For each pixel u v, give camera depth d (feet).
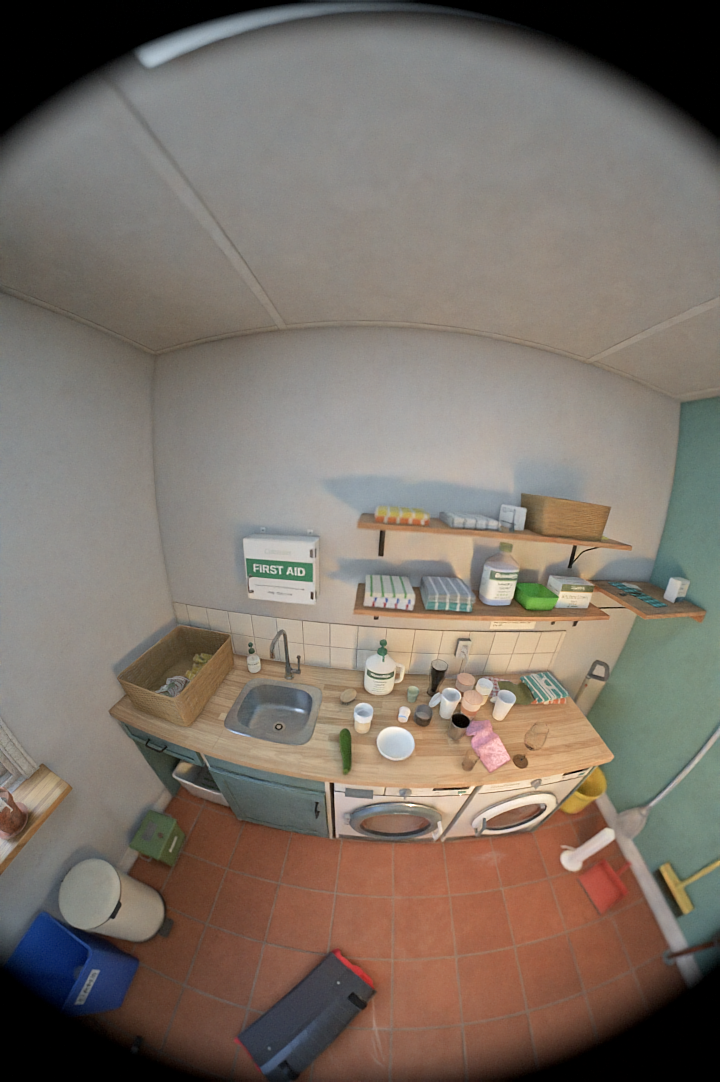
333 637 4.351
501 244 1.303
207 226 1.147
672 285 0.897
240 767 2.836
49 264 0.841
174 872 2.309
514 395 3.081
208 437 3.579
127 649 3.334
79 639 2.476
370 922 2.073
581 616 3.015
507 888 2.325
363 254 1.670
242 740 2.905
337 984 1.106
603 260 1.060
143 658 3.355
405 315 2.665
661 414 2.764
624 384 2.754
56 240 0.675
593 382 2.843
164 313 2.202
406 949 1.642
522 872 2.526
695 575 2.608
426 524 2.952
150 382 3.290
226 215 1.092
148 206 0.795
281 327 2.970
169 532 4.088
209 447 3.623
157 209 0.850
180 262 1.476
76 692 2.302
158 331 2.556
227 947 1.435
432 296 2.219
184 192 0.784
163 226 1.022
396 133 0.547
